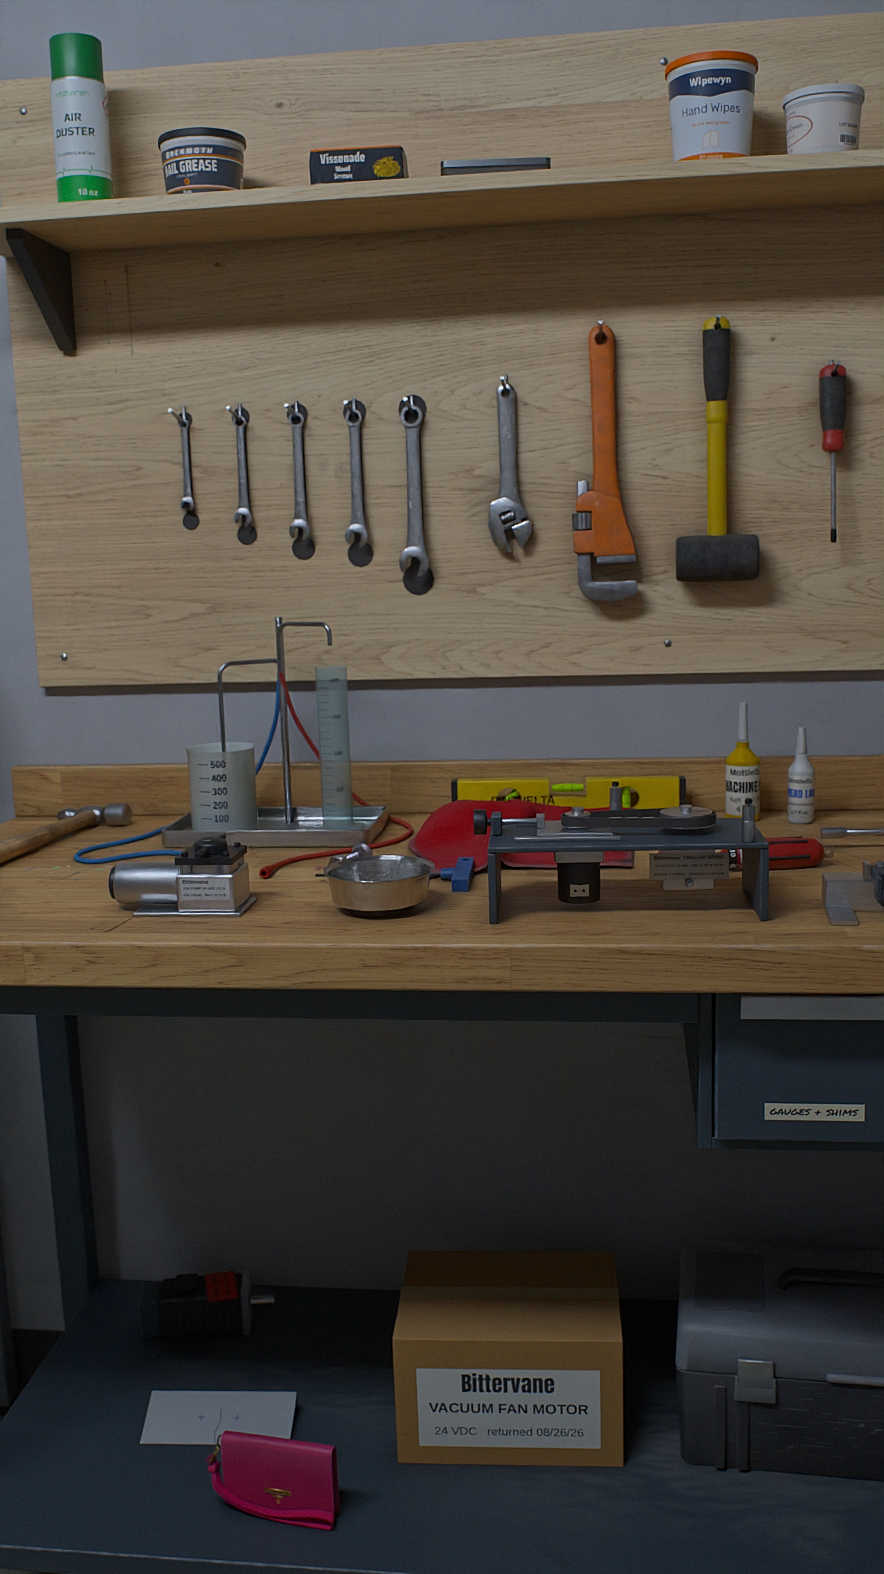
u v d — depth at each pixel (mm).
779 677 1772
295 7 1700
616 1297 1625
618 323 1702
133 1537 1474
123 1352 1822
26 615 1882
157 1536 1475
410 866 1402
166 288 1763
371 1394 1716
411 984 1252
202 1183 2003
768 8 1634
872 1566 1396
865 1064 1250
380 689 1840
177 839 1673
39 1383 1758
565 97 1663
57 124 1626
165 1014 1340
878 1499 1494
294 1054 1949
